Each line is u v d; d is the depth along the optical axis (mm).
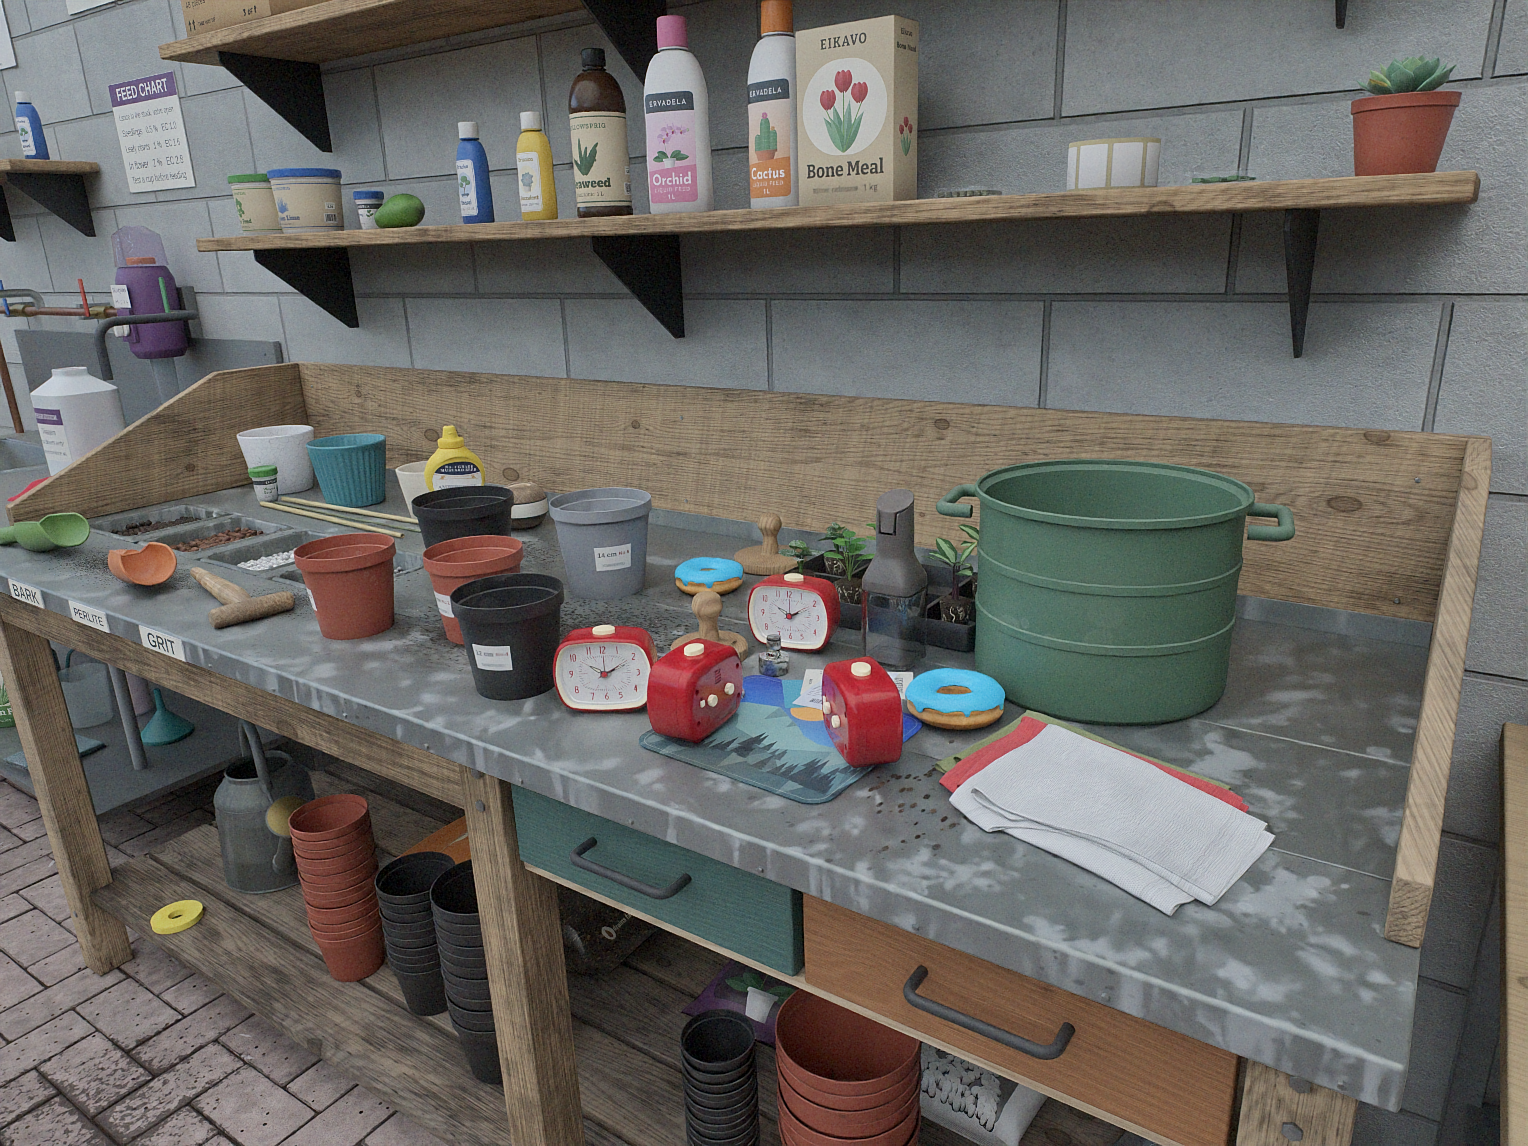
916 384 1469
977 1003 808
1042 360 1357
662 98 1383
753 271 1570
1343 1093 610
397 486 2122
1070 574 964
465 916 1380
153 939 1848
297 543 1786
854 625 1260
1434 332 1109
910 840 821
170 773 2348
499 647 1071
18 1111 1706
